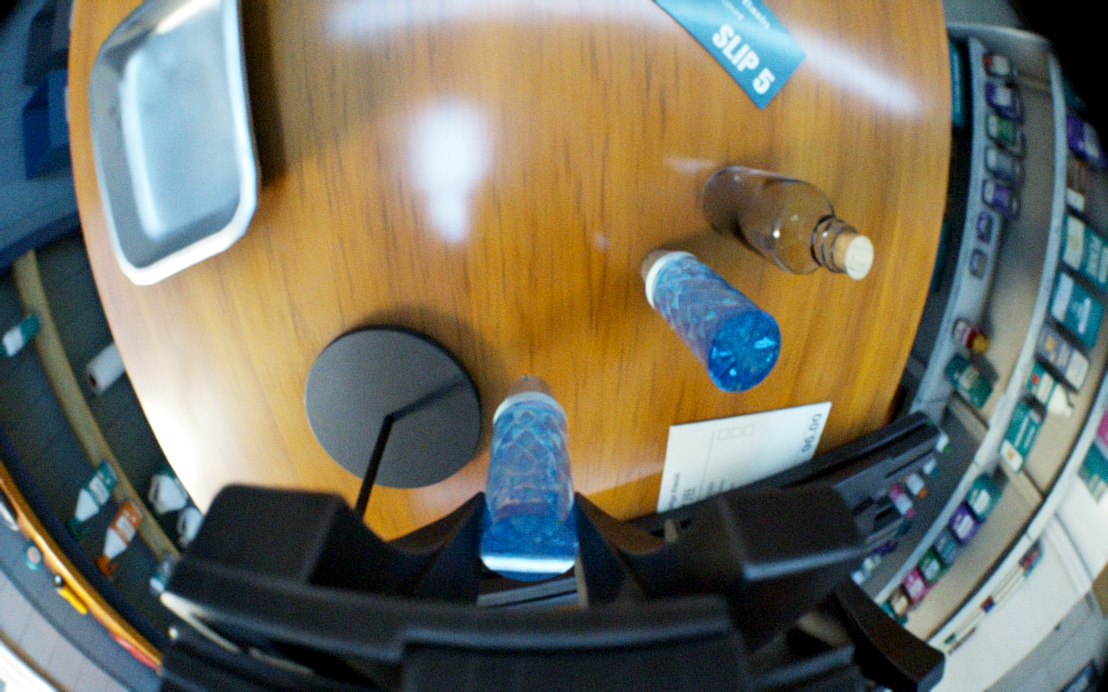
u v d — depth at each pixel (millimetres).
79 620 610
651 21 128
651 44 136
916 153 142
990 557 608
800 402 256
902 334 223
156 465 1174
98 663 628
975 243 544
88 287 780
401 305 209
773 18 115
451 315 214
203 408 238
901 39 95
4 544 369
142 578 985
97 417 862
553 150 168
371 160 165
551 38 136
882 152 149
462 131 161
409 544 82
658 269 170
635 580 66
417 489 285
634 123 160
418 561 68
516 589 294
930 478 979
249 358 220
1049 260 257
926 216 166
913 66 104
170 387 226
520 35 135
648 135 163
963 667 588
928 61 96
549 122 160
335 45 129
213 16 98
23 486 421
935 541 762
